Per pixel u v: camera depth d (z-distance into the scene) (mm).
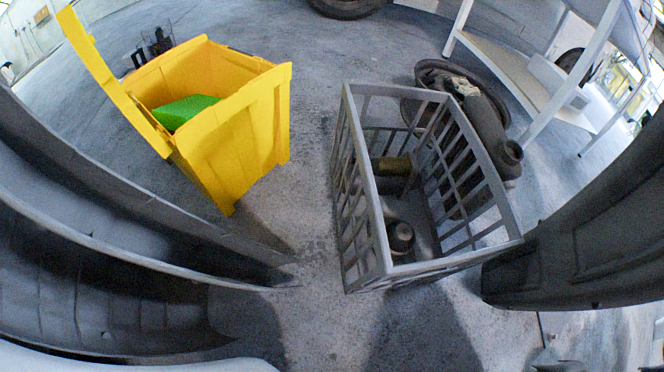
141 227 253
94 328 191
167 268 211
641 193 55
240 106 371
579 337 360
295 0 1603
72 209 163
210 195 455
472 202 443
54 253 184
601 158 1038
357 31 1233
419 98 452
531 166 766
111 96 180
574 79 407
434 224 548
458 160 444
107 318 229
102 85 160
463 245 429
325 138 709
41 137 102
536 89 743
